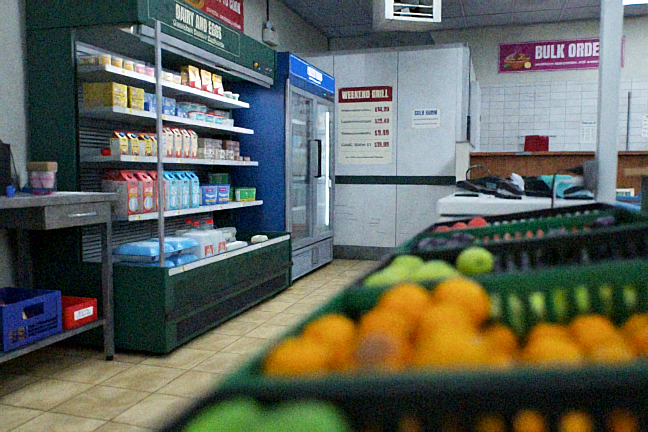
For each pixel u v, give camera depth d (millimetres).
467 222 1958
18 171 3125
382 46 6923
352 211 6412
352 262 6211
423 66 6062
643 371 360
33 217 2493
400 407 400
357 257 6427
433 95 6053
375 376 432
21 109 3134
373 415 407
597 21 7496
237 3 5626
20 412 2308
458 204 2230
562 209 1864
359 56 6262
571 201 2145
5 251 3056
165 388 2569
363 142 6317
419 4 5652
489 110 7980
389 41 6893
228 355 3036
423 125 6107
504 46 7855
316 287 4848
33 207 2489
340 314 820
